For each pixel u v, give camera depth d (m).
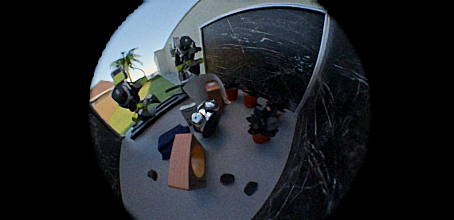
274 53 0.286
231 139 0.304
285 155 0.233
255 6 0.134
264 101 0.479
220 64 0.561
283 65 0.296
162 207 0.081
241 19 0.233
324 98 0.123
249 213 0.106
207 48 0.521
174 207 0.097
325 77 0.121
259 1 0.437
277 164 0.215
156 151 0.240
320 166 0.061
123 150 0.178
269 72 0.374
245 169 0.218
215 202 0.137
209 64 0.635
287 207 0.056
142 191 0.090
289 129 0.316
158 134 0.309
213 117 0.261
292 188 0.090
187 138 0.175
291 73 0.291
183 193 0.145
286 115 0.384
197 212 0.104
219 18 0.267
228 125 0.354
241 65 0.460
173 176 0.104
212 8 0.906
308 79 0.240
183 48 0.229
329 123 0.083
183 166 0.124
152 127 0.340
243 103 0.466
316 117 0.149
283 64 0.293
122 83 0.114
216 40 0.424
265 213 0.082
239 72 0.506
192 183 0.113
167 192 0.131
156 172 0.173
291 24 0.130
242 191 0.164
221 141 0.299
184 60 0.283
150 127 0.339
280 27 0.171
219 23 0.307
